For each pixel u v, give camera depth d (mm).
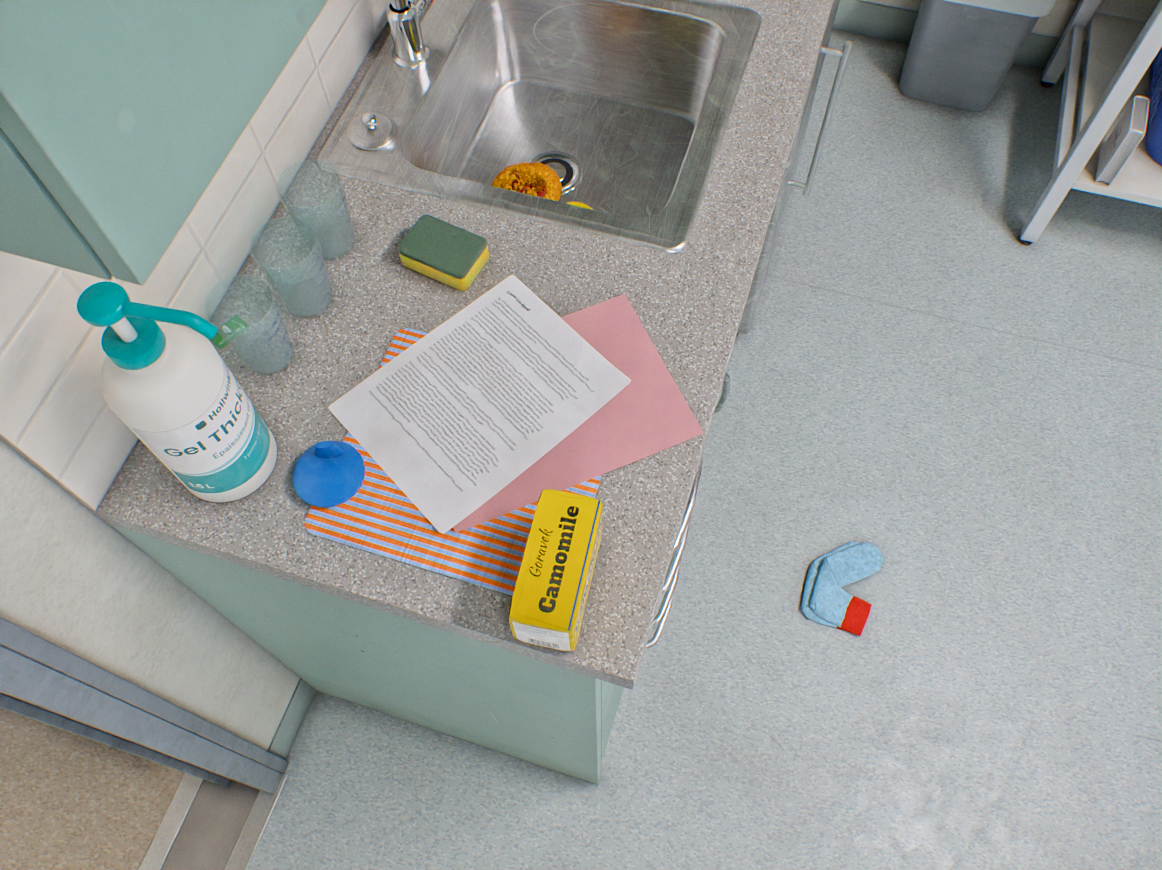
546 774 1752
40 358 882
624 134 1485
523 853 1692
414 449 1044
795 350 2164
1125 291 2219
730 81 1292
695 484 1139
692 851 1687
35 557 964
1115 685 1803
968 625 1863
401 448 1045
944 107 2501
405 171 1232
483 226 1190
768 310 2217
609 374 1082
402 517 1008
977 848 1679
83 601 1059
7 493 902
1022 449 2036
